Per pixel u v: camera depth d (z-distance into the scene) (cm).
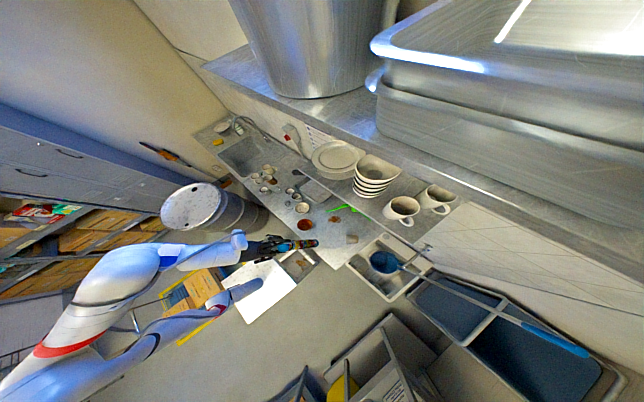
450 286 110.1
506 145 10.7
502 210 14.1
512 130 9.0
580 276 40.4
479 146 12.0
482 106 9.9
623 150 7.5
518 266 54.5
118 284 20.6
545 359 76.3
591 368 65.6
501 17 16.3
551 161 9.8
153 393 139.3
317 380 126.0
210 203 124.8
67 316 20.6
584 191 10.1
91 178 118.1
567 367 69.9
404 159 17.1
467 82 9.3
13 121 87.3
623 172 8.2
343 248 88.4
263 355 138.9
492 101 9.3
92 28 91.3
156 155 162.1
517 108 8.9
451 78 9.7
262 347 141.6
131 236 187.5
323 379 125.7
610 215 10.3
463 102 10.4
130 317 172.9
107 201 137.2
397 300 141.2
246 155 167.4
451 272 116.7
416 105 11.3
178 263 25.9
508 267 59.2
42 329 160.4
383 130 17.4
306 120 24.8
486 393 82.7
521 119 9.2
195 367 143.0
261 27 17.0
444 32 14.2
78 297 19.7
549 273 47.1
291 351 137.0
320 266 164.9
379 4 15.8
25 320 158.2
